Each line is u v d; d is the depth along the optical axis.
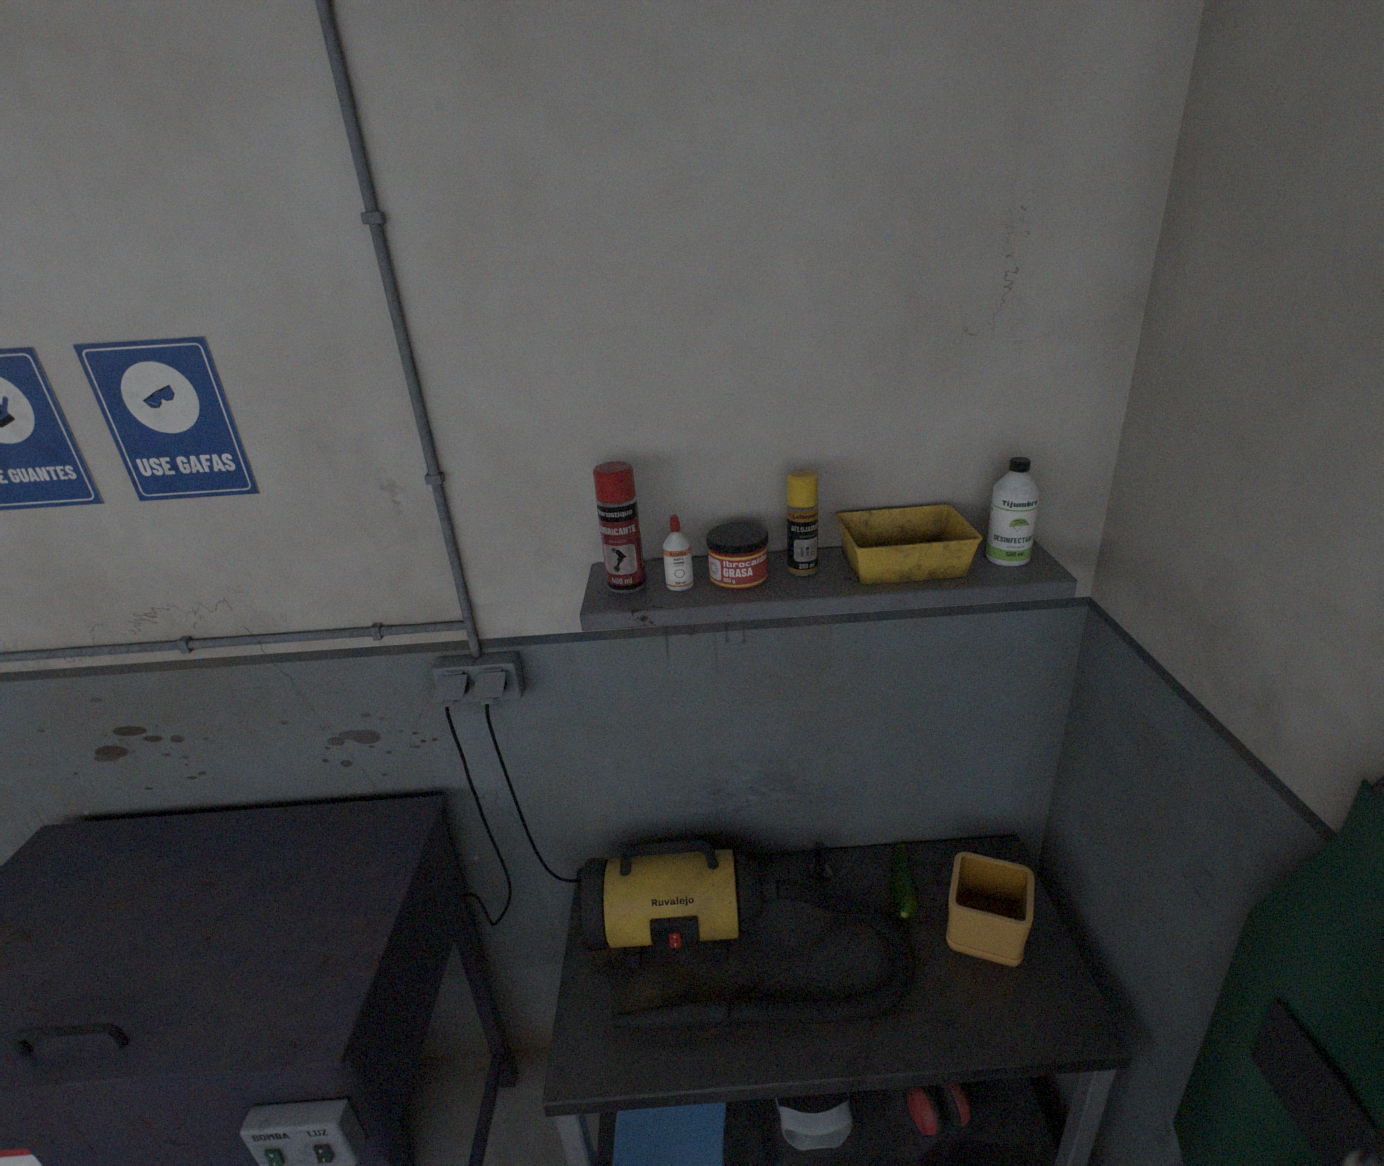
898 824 1.708
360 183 1.070
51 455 1.236
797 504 1.217
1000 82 1.069
